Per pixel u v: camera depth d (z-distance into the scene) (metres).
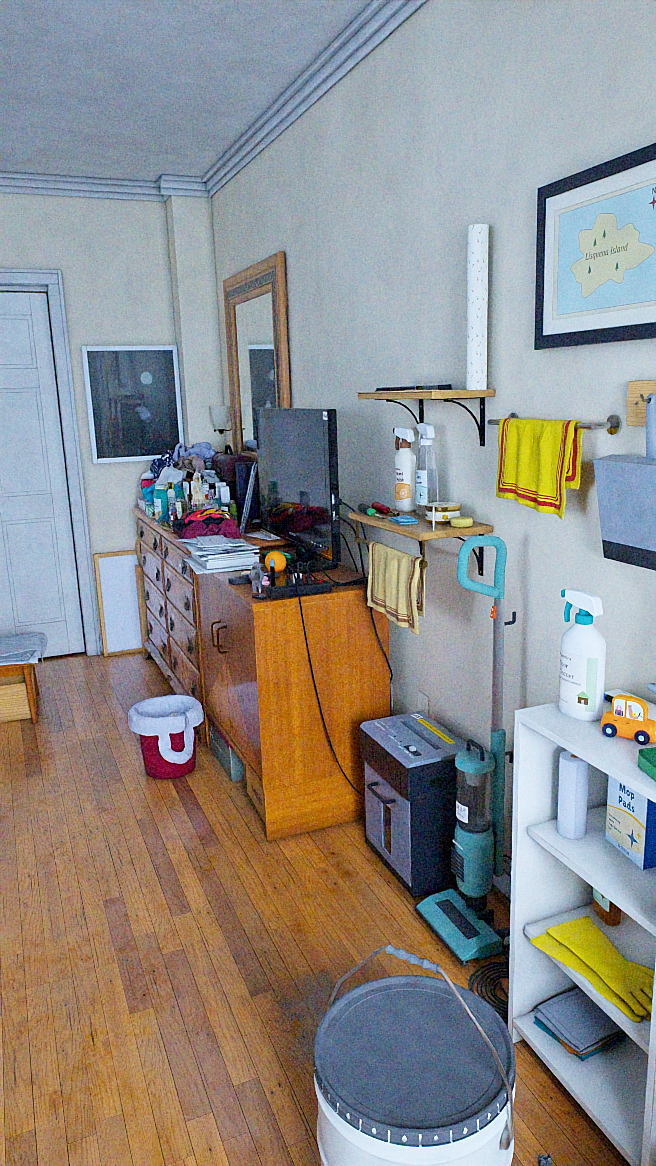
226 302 4.141
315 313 3.167
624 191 1.596
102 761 3.322
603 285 1.681
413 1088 1.251
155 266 4.408
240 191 3.833
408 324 2.497
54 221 4.173
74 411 4.380
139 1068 1.797
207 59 2.736
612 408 1.727
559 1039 1.733
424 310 2.399
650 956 1.662
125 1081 1.764
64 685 4.218
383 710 2.757
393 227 2.512
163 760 3.121
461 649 2.435
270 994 2.006
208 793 3.027
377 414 2.770
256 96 3.091
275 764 2.637
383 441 2.752
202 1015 1.945
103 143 3.603
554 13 1.747
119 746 3.459
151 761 3.137
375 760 2.453
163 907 2.360
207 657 3.213
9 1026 1.930
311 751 2.680
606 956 1.642
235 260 4.031
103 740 3.525
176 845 2.684
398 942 2.180
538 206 1.831
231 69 2.827
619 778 1.389
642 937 1.720
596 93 1.662
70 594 4.628
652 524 1.584
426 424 2.337
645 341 1.619
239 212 3.883
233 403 4.242
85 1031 1.907
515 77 1.891
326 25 2.510
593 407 1.781
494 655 2.063
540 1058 1.790
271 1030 1.893
